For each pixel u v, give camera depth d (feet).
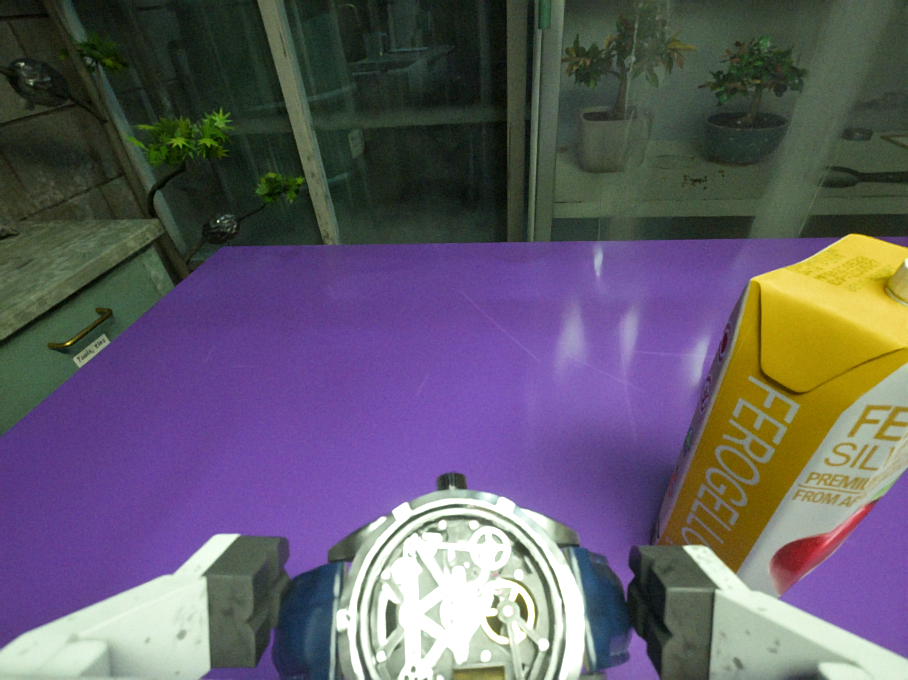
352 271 1.976
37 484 1.187
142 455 1.236
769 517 0.606
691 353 1.379
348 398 1.347
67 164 4.076
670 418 1.187
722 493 0.664
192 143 2.564
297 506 1.070
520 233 4.373
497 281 1.809
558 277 1.795
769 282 0.529
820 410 0.498
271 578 0.301
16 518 1.109
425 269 1.936
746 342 0.553
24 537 1.065
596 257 1.897
